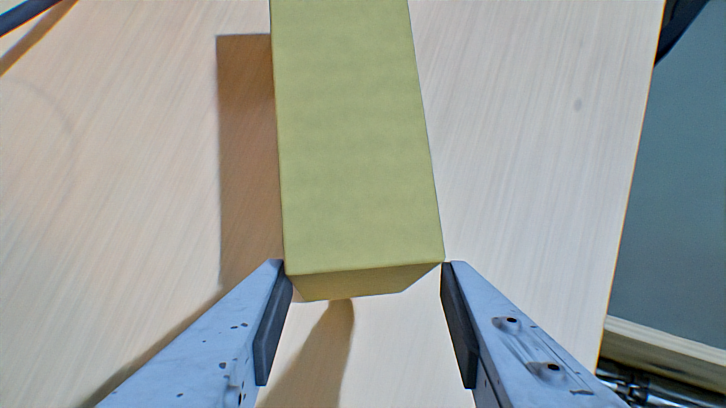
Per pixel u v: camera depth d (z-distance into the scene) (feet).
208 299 0.546
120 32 0.634
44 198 0.569
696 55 1.757
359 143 0.359
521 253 0.578
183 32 0.638
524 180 0.604
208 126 0.604
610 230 0.592
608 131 0.629
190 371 0.231
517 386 0.221
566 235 0.587
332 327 0.544
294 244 0.336
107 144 0.591
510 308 0.294
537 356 0.244
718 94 1.848
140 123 0.600
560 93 0.641
